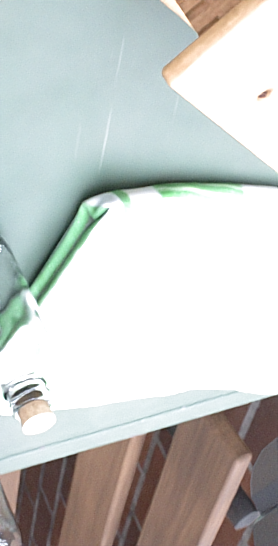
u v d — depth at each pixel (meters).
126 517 1.803
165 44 0.500
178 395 0.766
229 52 0.352
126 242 0.565
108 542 1.504
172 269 0.622
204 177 0.588
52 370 0.638
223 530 1.444
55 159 0.531
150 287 0.625
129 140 0.541
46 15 0.459
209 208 0.581
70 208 0.564
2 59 0.468
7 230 0.557
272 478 0.158
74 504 1.537
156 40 0.496
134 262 0.595
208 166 0.582
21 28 0.459
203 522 1.202
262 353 0.740
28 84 0.486
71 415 0.728
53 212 0.561
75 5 0.461
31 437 0.730
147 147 0.551
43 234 0.571
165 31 0.494
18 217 0.553
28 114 0.500
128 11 0.476
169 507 1.265
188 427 1.155
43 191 0.545
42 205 0.553
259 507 0.160
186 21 0.480
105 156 0.543
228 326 0.700
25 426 0.501
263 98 0.377
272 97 0.378
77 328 0.618
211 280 0.648
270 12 0.345
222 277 0.649
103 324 0.633
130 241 0.567
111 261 0.573
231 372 0.740
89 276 0.571
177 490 1.231
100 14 0.471
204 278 0.644
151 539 1.343
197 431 1.140
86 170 0.546
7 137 0.506
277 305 0.702
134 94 0.517
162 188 0.564
